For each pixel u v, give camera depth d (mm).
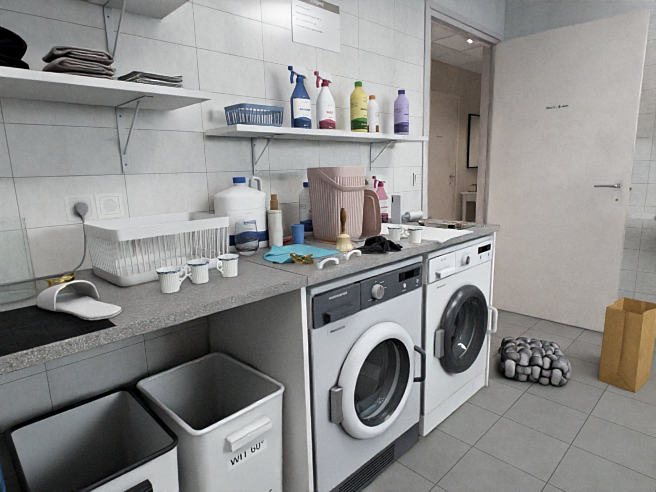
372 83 2178
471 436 1825
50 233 1238
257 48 1664
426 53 2484
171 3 1258
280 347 1298
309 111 1713
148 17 1360
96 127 1291
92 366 1365
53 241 1246
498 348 2689
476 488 1531
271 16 1693
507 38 3181
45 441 1172
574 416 1949
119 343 1418
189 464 1138
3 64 948
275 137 1729
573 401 2071
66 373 1313
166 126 1444
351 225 1667
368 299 1402
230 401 1531
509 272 3289
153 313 887
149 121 1401
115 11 1290
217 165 1600
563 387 2203
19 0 1124
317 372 1271
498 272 3354
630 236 2801
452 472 1614
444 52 4917
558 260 3013
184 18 1444
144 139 1397
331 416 1332
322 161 1990
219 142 1594
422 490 1528
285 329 1263
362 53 2098
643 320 2099
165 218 1406
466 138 6065
